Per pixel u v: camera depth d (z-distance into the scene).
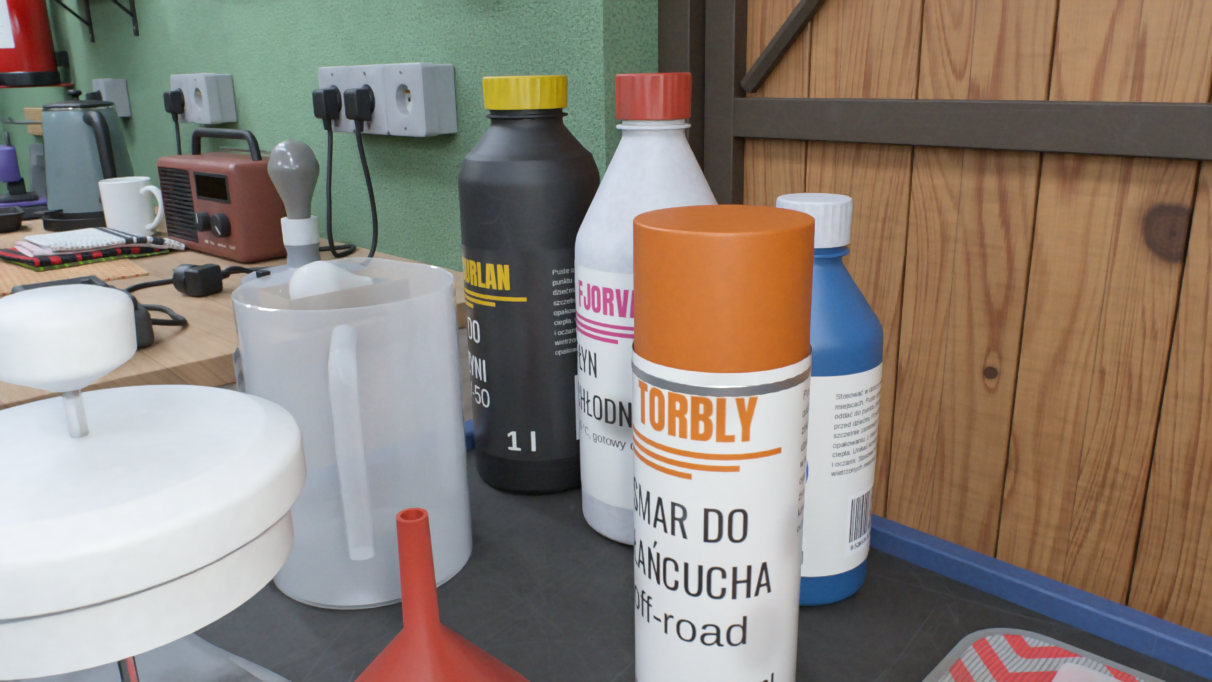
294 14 1.384
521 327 0.517
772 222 0.310
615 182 0.451
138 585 0.175
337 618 0.429
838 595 0.427
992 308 0.803
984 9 0.753
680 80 0.441
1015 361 0.798
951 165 0.803
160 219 1.491
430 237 1.232
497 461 0.549
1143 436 0.731
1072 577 0.799
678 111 0.443
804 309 0.314
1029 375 0.791
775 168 0.942
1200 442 0.701
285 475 0.205
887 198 0.855
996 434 0.824
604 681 0.381
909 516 0.911
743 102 0.927
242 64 1.560
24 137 2.916
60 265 1.247
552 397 0.530
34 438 0.206
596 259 0.451
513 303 0.513
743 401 0.309
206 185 1.268
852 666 0.386
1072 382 0.764
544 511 0.531
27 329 0.184
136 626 0.181
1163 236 0.690
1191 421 0.703
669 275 0.305
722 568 0.327
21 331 0.184
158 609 0.183
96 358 0.193
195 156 1.363
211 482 0.189
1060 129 0.709
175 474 0.190
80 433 0.206
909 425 0.889
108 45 2.082
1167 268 0.693
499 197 0.498
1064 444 0.780
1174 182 0.677
